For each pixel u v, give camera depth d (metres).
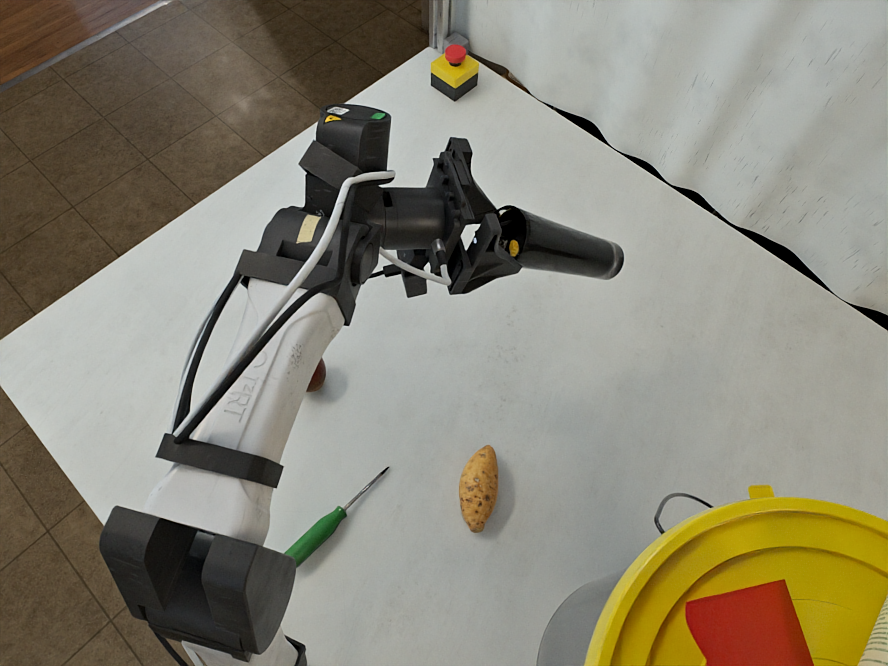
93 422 0.804
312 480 0.775
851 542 0.394
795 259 1.120
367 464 0.786
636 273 0.936
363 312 0.892
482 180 1.017
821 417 0.830
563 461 0.793
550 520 0.757
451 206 0.494
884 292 0.873
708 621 0.282
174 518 0.321
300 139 1.053
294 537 0.741
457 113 1.091
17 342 0.857
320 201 0.449
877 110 0.721
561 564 0.733
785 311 0.909
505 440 0.805
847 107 0.741
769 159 0.862
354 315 0.890
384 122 0.439
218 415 0.349
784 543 0.393
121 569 0.325
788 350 0.878
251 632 0.340
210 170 2.016
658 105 0.943
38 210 1.923
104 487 0.764
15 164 2.013
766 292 0.924
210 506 0.325
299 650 0.564
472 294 0.911
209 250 0.939
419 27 2.388
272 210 0.978
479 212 0.594
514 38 1.077
